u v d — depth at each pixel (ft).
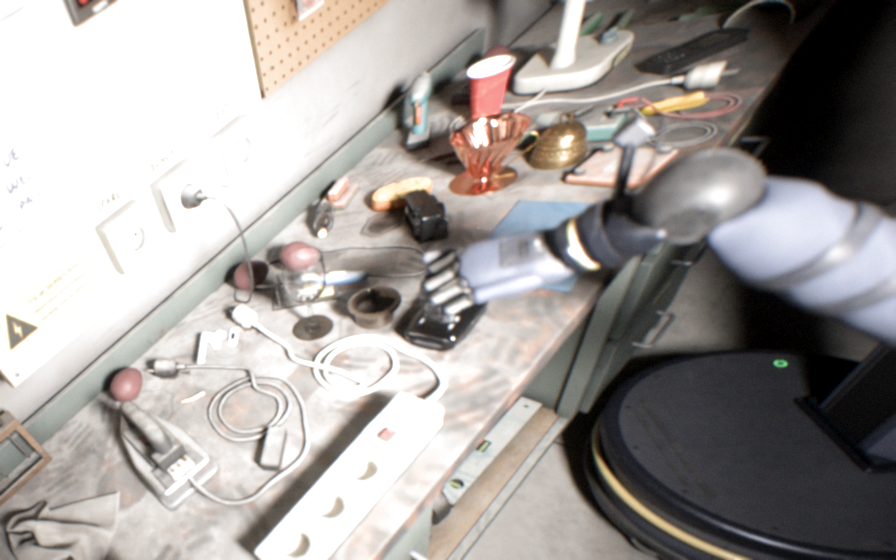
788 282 1.225
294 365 2.499
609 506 3.542
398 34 3.482
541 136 2.670
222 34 2.266
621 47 3.016
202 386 2.691
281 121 3.161
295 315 2.765
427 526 2.156
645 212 1.310
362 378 2.256
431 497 1.834
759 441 3.010
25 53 1.812
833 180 4.608
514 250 1.617
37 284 2.231
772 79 2.447
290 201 3.371
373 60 3.439
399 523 1.743
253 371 2.599
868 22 3.925
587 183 2.472
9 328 2.238
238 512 2.053
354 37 3.238
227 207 2.231
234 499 2.105
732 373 3.330
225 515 2.070
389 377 2.172
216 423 2.456
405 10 3.422
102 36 1.951
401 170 3.326
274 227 3.384
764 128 4.707
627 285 2.925
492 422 1.919
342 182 3.331
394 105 3.623
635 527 3.389
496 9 4.071
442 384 2.018
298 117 3.236
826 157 4.547
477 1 3.871
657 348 4.488
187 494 2.194
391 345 2.295
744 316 4.353
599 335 3.219
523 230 2.446
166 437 2.093
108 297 2.501
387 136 3.723
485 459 3.846
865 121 4.254
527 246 1.591
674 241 1.310
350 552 1.746
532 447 3.825
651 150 2.405
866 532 2.552
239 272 3.009
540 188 2.615
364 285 2.688
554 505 3.981
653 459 3.185
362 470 1.866
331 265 2.938
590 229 1.415
